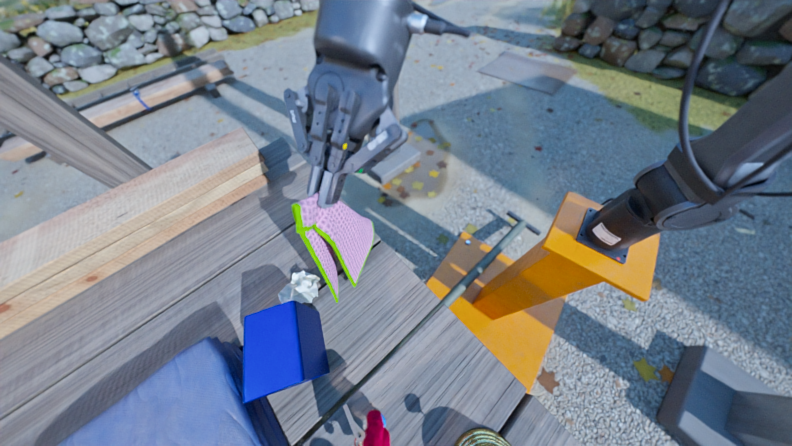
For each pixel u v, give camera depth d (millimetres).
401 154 1334
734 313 795
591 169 1244
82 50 2446
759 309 795
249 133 1723
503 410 256
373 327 319
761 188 193
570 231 381
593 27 1846
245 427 215
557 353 779
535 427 245
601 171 1230
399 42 149
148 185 412
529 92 1738
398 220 1154
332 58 163
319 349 277
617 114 1505
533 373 744
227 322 338
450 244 1055
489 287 774
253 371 213
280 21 3467
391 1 133
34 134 333
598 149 1329
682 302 832
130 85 2512
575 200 416
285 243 410
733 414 595
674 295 848
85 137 370
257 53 2729
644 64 1742
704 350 693
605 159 1279
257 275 378
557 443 236
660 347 760
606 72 1831
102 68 2605
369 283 356
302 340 237
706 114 1437
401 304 334
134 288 382
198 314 348
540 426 245
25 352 334
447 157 1387
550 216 1095
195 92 2247
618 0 1653
